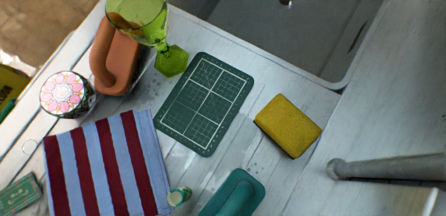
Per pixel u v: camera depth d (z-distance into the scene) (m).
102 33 0.360
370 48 0.439
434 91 0.264
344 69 0.460
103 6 0.489
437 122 0.233
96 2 1.518
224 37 0.463
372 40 0.442
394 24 0.448
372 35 0.446
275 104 0.382
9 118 0.440
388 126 0.319
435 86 0.267
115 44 0.420
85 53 0.470
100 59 0.356
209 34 0.466
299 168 0.398
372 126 0.365
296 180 0.394
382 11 0.457
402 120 0.294
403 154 0.256
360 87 0.422
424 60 0.322
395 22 0.449
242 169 0.360
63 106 0.397
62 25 1.489
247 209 0.345
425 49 0.336
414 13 0.451
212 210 0.347
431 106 0.255
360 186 0.304
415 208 0.201
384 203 0.242
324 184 0.386
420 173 0.205
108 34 0.364
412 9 0.453
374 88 0.420
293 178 0.395
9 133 0.433
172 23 0.476
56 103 0.399
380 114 0.361
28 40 1.475
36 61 1.437
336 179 0.383
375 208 0.252
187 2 0.680
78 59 0.465
